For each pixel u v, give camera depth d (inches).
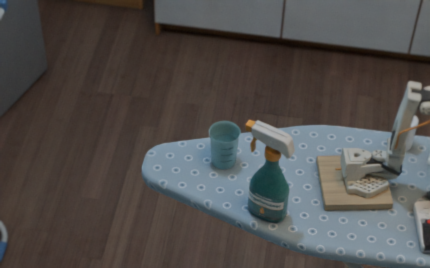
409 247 70.66
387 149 70.92
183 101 130.33
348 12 130.83
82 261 111.46
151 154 75.31
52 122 126.17
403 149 70.57
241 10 132.85
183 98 130.73
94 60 134.76
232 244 114.46
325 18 132.14
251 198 70.40
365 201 72.42
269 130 65.25
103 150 123.37
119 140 124.74
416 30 131.84
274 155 66.15
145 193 118.96
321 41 135.49
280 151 65.65
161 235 114.71
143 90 131.30
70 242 113.19
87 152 122.98
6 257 111.17
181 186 73.27
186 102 130.24
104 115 127.62
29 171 120.22
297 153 76.34
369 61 138.22
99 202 117.54
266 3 131.35
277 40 139.39
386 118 130.53
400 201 73.61
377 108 131.74
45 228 114.35
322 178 73.72
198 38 139.33
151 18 141.68
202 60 136.16
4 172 119.85
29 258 111.27
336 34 134.15
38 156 121.99
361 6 129.76
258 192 69.30
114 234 114.38
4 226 112.45
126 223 115.61
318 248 70.29
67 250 112.38
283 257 113.63
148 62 135.18
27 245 112.51
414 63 138.53
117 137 125.07
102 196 118.21
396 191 74.28
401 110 68.00
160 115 128.27
